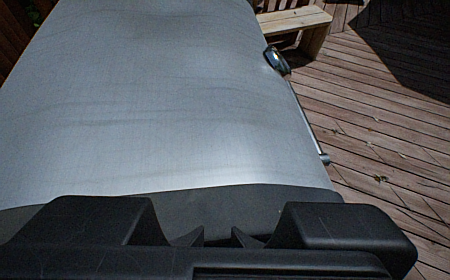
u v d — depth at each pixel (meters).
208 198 0.195
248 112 0.278
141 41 0.336
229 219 0.185
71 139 0.225
